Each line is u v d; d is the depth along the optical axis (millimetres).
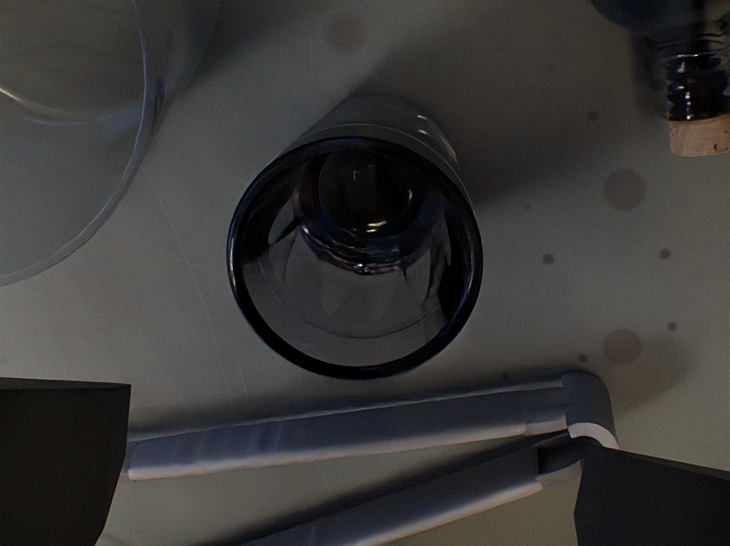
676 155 324
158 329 347
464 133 325
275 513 362
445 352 344
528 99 322
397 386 347
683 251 331
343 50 321
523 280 336
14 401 134
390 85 323
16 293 346
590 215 330
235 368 349
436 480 346
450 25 317
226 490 360
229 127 329
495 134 325
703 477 145
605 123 322
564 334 340
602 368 342
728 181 325
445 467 354
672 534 151
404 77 322
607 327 339
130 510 365
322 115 326
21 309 348
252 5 319
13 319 349
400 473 355
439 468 354
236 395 351
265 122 328
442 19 317
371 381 348
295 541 345
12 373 354
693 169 324
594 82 319
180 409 354
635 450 349
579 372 341
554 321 339
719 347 338
